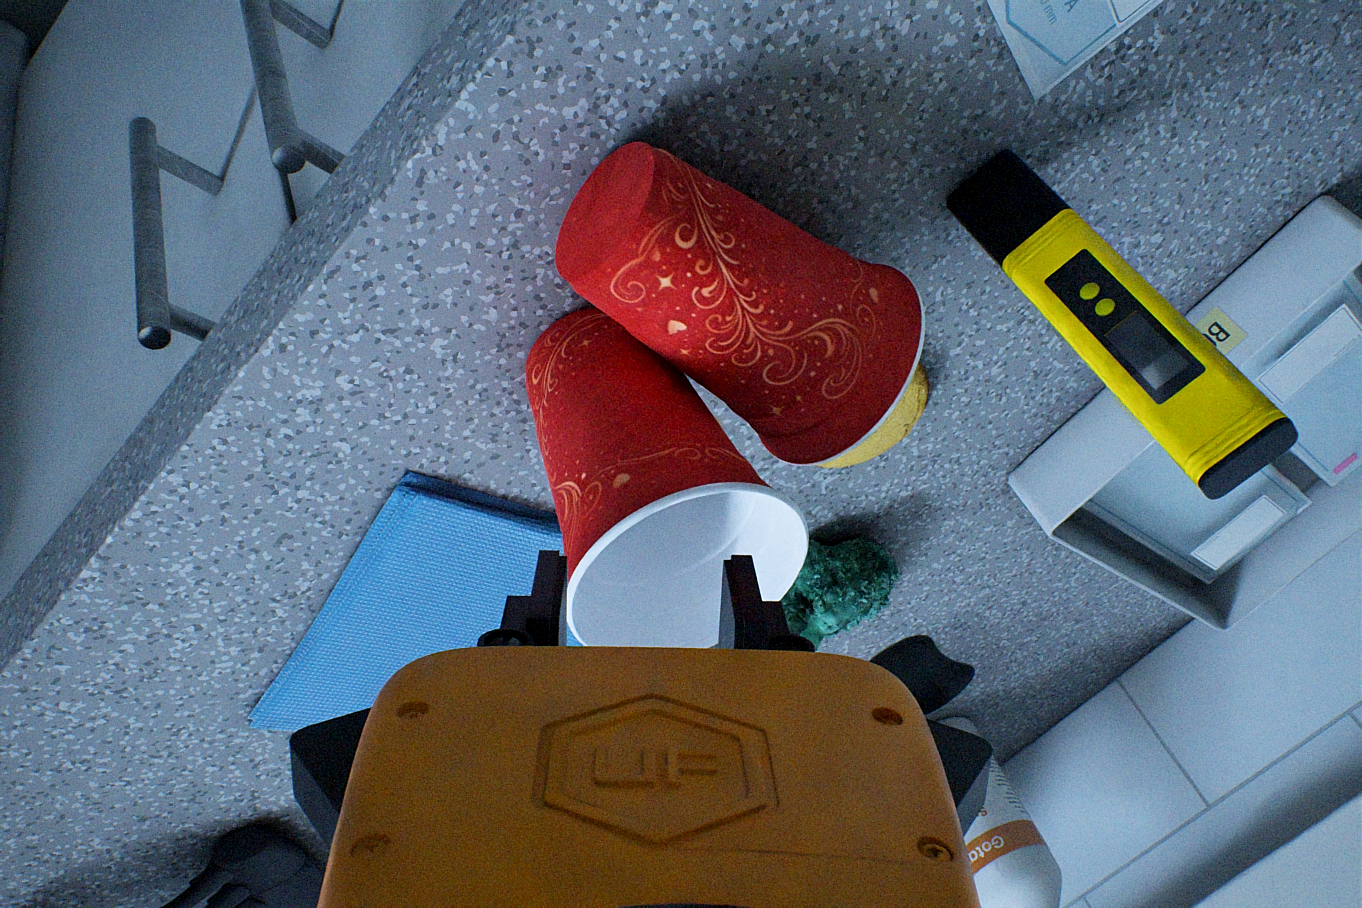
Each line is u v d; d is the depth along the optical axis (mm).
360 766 188
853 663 222
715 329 363
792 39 371
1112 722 778
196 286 552
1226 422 339
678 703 205
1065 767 789
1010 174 424
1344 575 714
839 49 379
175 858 555
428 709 202
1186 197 486
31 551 580
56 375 650
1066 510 548
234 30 647
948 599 641
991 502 591
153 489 404
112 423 565
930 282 467
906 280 407
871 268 404
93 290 658
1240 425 336
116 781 502
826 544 566
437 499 446
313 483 427
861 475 538
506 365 421
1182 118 454
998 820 687
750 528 394
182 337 542
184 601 444
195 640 461
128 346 587
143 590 433
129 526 411
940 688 697
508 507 470
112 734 481
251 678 487
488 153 361
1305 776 691
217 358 401
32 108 929
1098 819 763
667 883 160
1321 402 588
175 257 585
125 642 448
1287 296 508
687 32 357
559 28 342
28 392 675
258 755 524
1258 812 702
